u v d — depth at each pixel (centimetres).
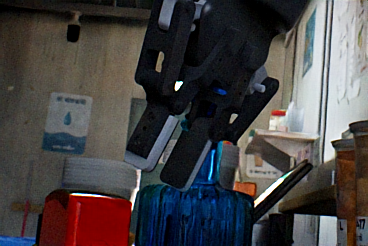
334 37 328.9
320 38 372.2
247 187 430.0
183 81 50.7
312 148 339.8
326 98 329.6
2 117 672.3
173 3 48.9
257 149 384.6
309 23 421.3
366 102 248.2
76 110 679.5
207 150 53.7
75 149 670.7
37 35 693.9
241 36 52.5
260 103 57.3
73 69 688.9
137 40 700.8
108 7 653.2
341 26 313.4
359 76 263.8
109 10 652.6
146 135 49.5
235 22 53.1
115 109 683.0
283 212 178.9
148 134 49.5
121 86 688.7
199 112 55.2
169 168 53.6
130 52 697.4
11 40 690.6
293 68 475.4
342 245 64.5
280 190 116.3
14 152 665.5
